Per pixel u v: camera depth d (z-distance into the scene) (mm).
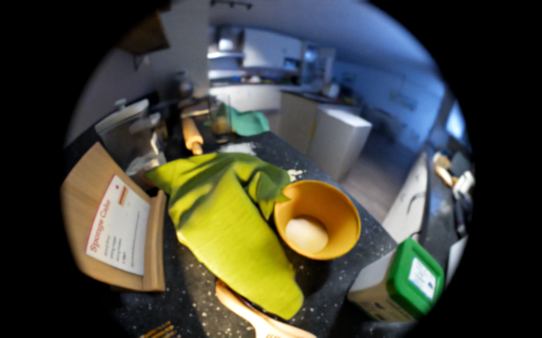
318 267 183
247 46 2303
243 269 156
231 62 2695
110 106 244
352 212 189
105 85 182
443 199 303
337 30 1534
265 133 513
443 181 418
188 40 749
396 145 3395
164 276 147
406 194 924
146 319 85
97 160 110
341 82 5164
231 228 184
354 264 181
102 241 85
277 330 112
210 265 157
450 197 316
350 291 139
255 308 137
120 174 164
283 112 2080
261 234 182
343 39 1910
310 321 122
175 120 654
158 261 149
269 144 448
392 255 111
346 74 4704
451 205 274
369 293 100
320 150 1393
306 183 228
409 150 3397
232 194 200
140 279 119
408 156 2911
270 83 3089
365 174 1909
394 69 2288
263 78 3415
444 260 127
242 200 199
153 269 132
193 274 161
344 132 1064
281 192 197
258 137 483
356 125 982
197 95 1222
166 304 116
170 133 514
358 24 990
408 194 839
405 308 52
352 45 2082
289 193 219
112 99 249
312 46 2853
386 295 76
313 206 244
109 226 108
